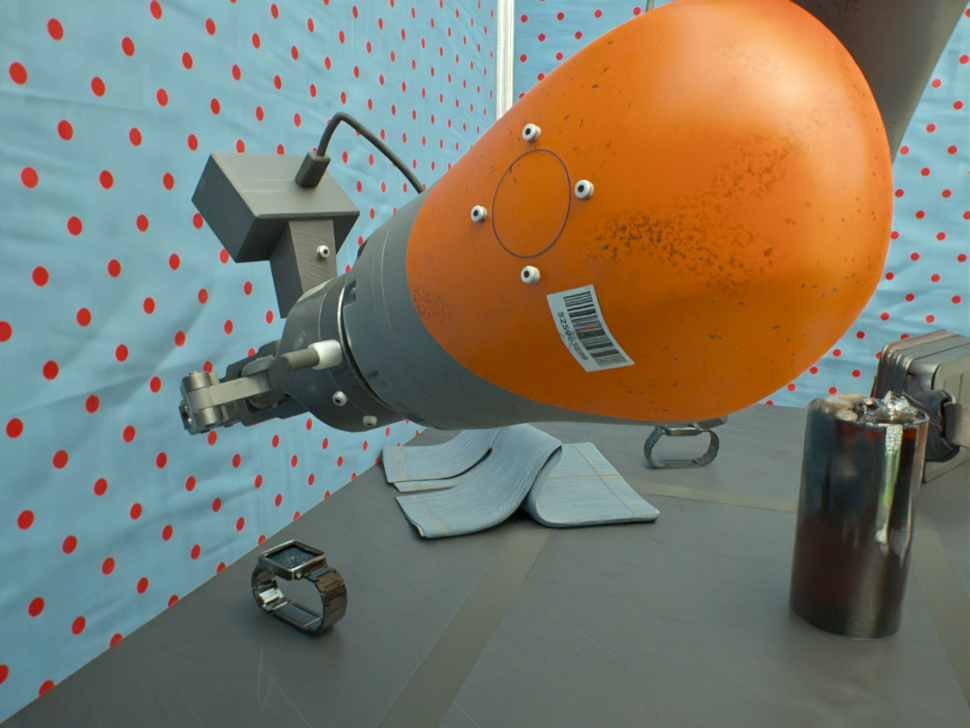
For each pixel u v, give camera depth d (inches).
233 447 24.18
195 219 21.75
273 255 15.14
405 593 22.80
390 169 32.89
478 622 21.27
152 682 18.55
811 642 20.48
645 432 38.55
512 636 20.63
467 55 40.19
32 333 17.09
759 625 21.27
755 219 7.60
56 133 17.27
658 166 7.96
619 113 8.30
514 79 45.13
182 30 20.70
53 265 17.47
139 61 19.38
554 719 17.38
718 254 7.76
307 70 26.43
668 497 30.25
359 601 22.32
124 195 19.26
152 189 20.13
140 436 20.40
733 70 7.78
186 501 22.31
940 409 28.64
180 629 20.81
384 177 32.43
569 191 8.62
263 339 25.24
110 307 19.11
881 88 11.31
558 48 43.97
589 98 8.63
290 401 15.25
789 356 8.78
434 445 34.77
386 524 27.54
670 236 7.93
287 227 14.74
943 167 38.94
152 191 20.13
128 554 20.32
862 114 7.86
